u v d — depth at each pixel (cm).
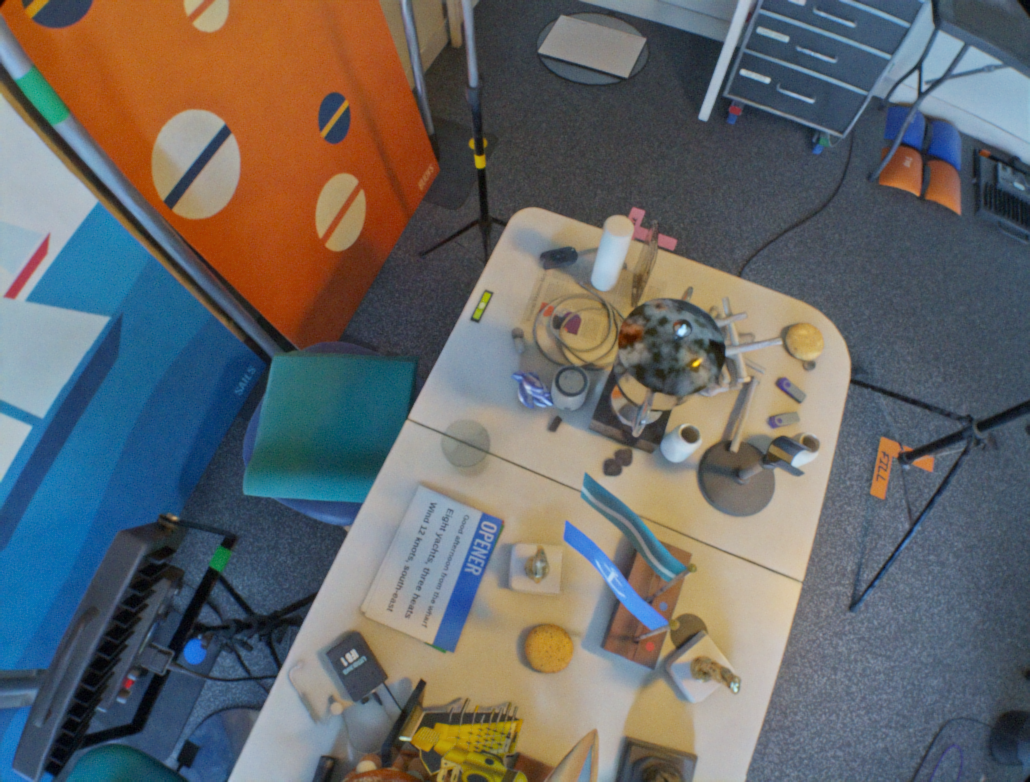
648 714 77.5
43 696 53.9
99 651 62.3
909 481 164.3
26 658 102.0
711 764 74.8
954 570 154.4
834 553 157.4
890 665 145.8
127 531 65.2
